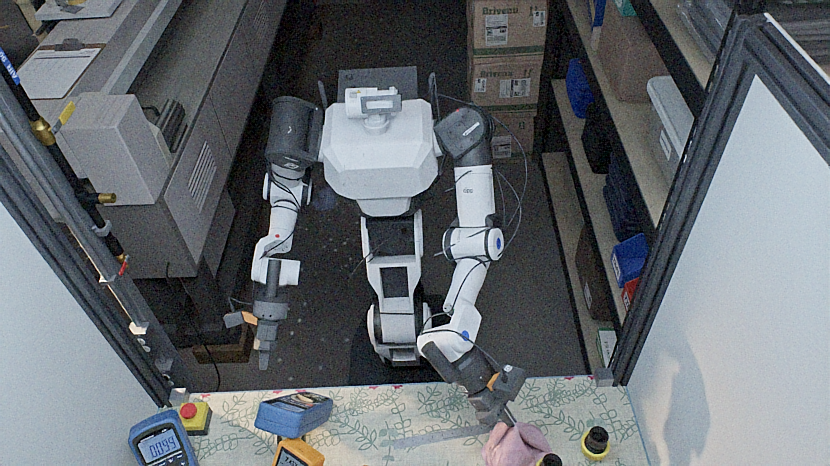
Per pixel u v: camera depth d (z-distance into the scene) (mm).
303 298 2764
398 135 1355
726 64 898
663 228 1164
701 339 1112
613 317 1975
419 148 1345
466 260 1380
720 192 1011
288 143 1374
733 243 977
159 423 1317
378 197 1451
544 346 2508
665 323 1280
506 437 1361
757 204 900
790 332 834
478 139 1347
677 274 1204
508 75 2925
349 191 1429
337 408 1564
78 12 2020
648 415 1412
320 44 4423
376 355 2330
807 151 775
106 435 1337
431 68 4096
